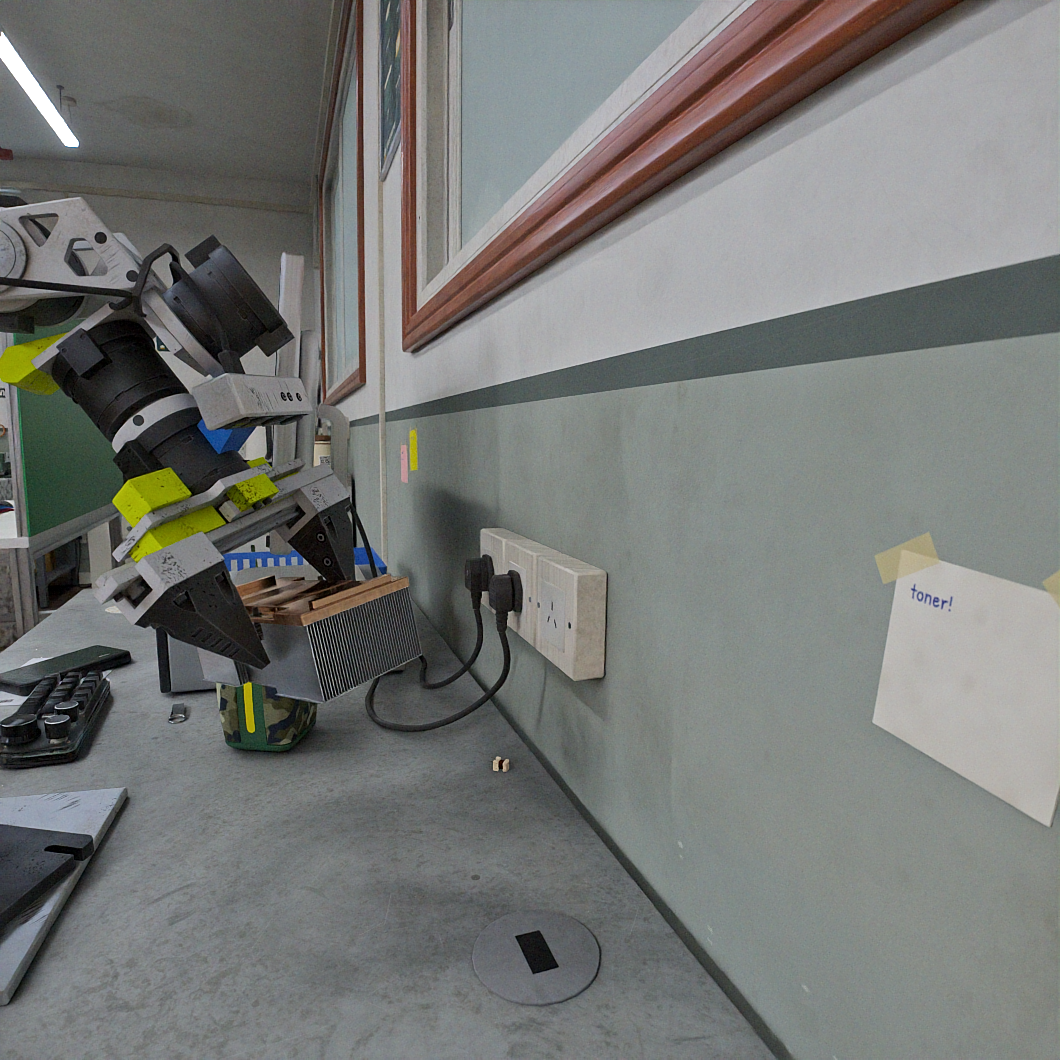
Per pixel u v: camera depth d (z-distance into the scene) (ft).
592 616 1.705
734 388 1.203
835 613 0.996
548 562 1.847
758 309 1.133
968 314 0.776
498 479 2.565
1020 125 0.703
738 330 1.185
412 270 3.946
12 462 6.155
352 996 1.180
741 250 1.168
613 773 1.722
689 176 1.305
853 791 0.970
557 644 1.792
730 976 1.265
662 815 1.494
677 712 1.423
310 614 1.181
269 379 1.323
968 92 0.757
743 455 1.187
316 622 1.203
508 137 2.924
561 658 1.780
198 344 1.292
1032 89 0.688
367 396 6.483
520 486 2.327
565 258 1.892
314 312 16.456
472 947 1.307
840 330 0.964
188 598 1.144
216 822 1.722
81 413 8.177
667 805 1.473
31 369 1.286
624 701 1.651
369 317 6.151
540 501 2.149
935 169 0.806
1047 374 0.694
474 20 3.359
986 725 0.768
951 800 0.818
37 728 2.047
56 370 1.277
